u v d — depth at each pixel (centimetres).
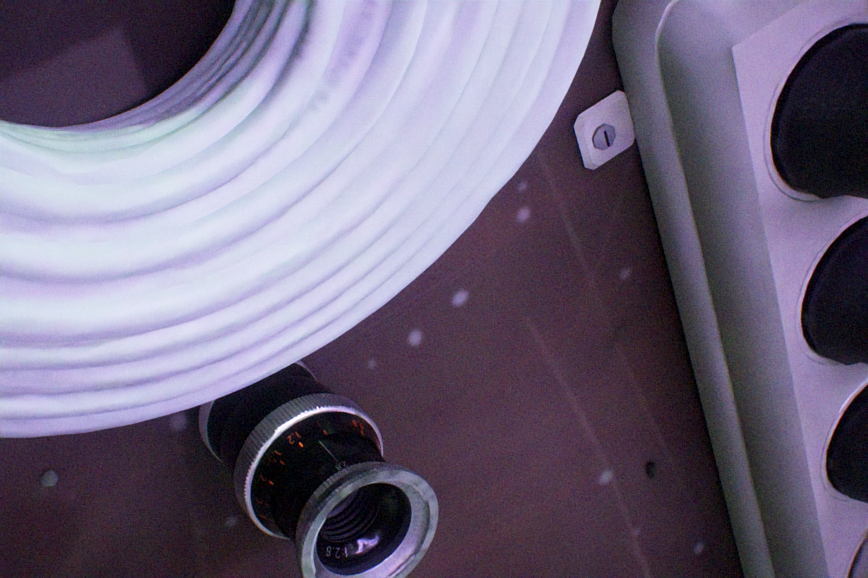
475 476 34.6
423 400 32.5
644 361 36.2
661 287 35.3
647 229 34.2
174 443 29.2
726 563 42.2
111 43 24.7
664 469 38.6
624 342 35.5
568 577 38.3
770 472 36.4
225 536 31.0
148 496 29.4
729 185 29.8
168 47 25.3
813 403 33.8
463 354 32.6
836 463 35.0
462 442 33.8
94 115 25.1
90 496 28.6
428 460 33.5
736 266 31.6
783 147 28.8
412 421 32.6
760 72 27.9
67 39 24.3
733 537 41.8
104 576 29.7
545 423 35.2
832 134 27.9
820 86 28.0
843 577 38.1
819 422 34.3
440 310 31.6
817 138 28.2
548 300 33.4
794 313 31.9
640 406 36.9
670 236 33.6
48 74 24.4
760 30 27.4
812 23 28.2
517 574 37.1
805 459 34.8
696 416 38.4
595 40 30.7
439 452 33.6
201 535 30.6
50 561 28.8
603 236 33.4
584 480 36.9
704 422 38.7
